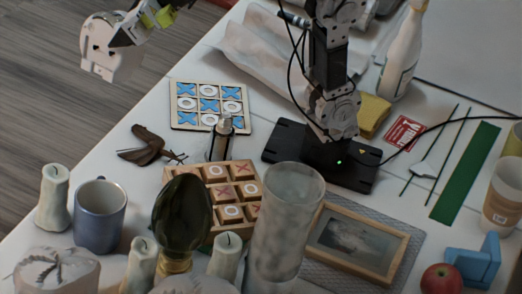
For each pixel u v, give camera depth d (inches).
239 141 77.80
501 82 88.67
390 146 80.27
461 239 73.92
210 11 141.36
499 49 92.39
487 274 69.49
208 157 75.32
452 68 88.99
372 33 91.38
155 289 62.03
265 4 91.97
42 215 67.44
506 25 95.57
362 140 80.25
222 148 74.24
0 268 65.10
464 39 92.65
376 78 86.53
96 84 125.93
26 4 135.68
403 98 85.10
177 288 62.10
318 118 73.46
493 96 86.96
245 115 79.77
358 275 69.01
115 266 66.79
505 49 92.56
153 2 61.28
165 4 61.72
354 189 75.67
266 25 87.14
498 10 97.28
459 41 92.27
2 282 64.31
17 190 110.73
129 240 68.65
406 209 75.29
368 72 86.97
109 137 75.76
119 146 75.22
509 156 73.20
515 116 85.83
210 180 71.81
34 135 117.48
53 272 60.10
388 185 76.90
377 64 88.03
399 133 81.62
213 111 79.68
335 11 65.75
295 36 85.70
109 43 62.51
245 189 71.41
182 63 83.69
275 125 79.20
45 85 124.24
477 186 78.47
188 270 66.85
